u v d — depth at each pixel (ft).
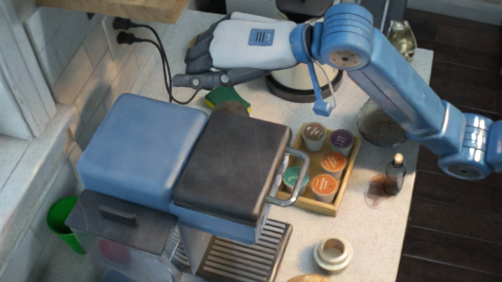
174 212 2.864
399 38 4.484
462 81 8.423
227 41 3.161
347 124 4.199
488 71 8.521
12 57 2.916
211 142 2.911
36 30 3.070
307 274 3.335
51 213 3.490
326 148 4.060
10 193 3.074
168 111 3.073
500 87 8.309
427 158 7.615
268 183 2.752
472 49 8.828
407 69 3.265
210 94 4.336
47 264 3.641
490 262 6.617
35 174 3.164
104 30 3.785
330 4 3.922
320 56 3.015
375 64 3.008
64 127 3.370
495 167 3.687
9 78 2.936
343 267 3.424
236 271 3.431
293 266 3.544
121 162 2.886
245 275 3.416
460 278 6.529
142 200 2.886
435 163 7.557
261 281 3.390
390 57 3.114
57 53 3.319
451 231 6.921
